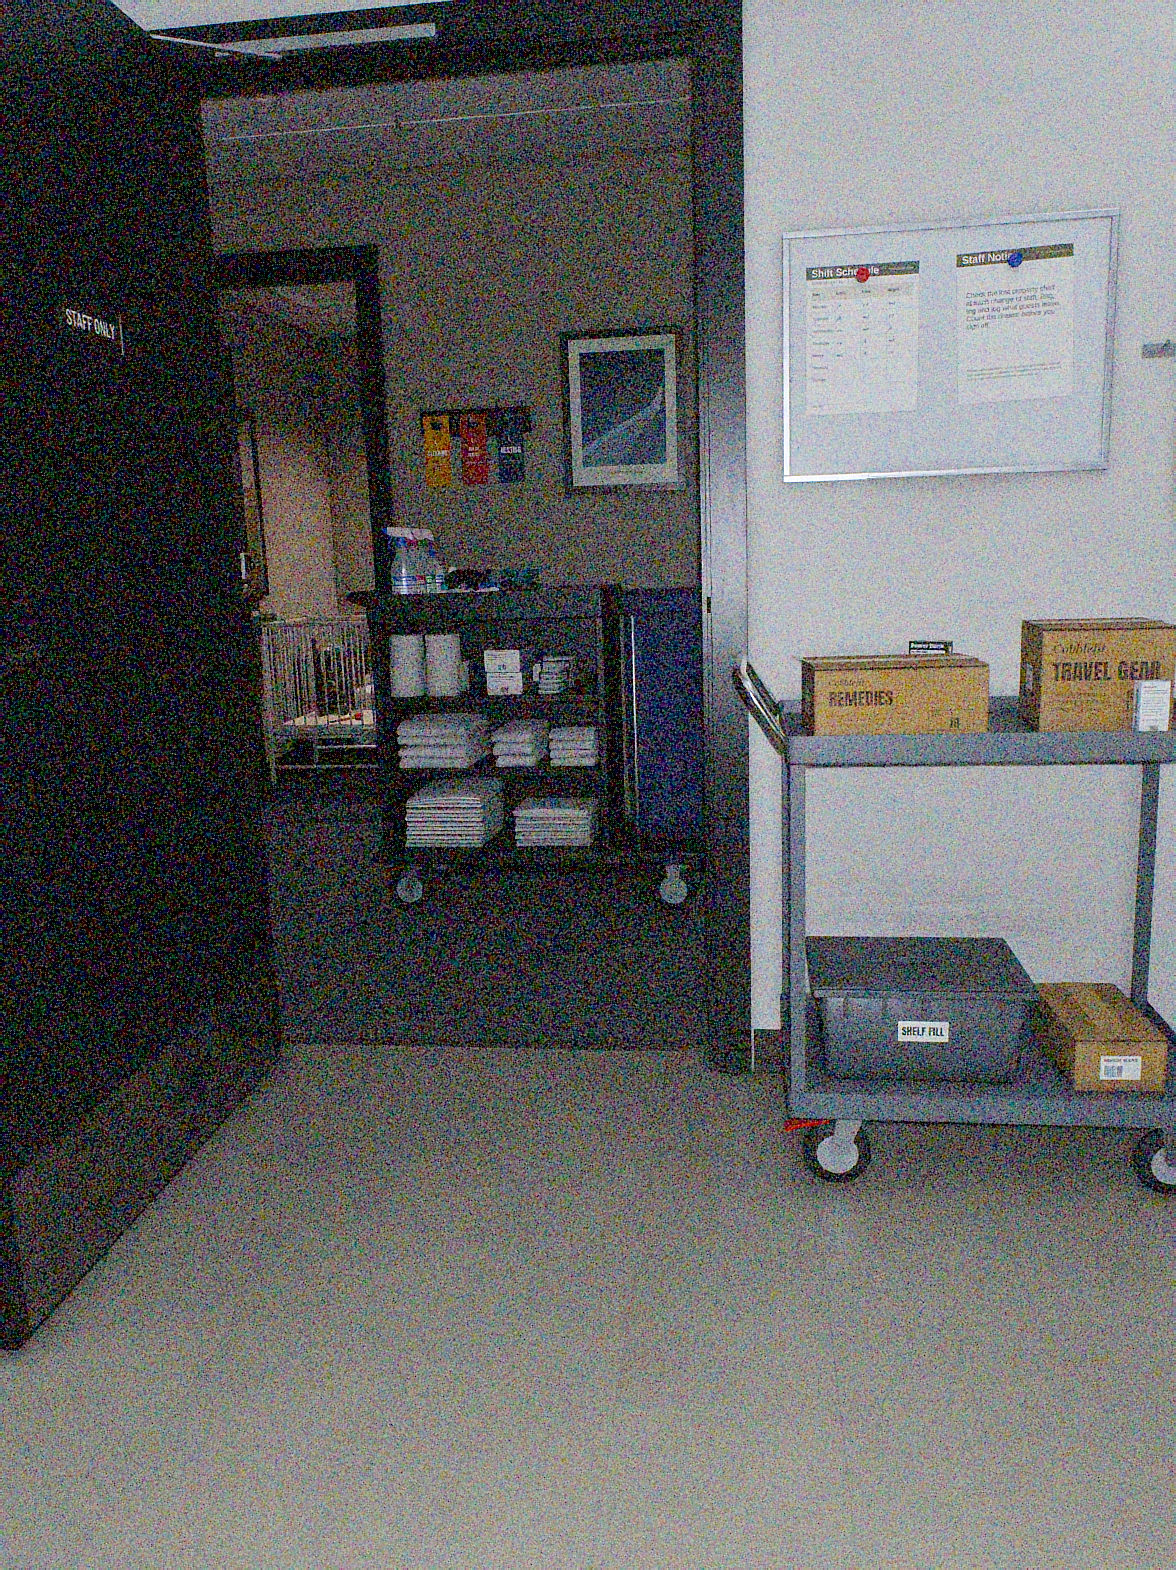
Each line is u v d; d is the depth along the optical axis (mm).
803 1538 1414
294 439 6683
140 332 2185
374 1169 2309
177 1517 1478
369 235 4110
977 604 2432
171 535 2297
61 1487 1533
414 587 3834
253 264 4161
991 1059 2199
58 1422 1651
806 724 2238
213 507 2483
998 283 2304
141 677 2176
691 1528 1435
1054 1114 2078
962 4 2232
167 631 2277
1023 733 1963
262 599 6219
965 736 1976
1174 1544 1388
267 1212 2169
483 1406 1653
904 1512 1447
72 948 1942
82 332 1984
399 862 3939
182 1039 2318
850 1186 2188
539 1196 2191
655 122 3702
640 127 3741
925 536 2420
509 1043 2877
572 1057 2792
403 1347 1783
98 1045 2018
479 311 4110
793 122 2307
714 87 2297
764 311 2379
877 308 2341
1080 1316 1800
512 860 3887
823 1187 2188
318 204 4112
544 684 3848
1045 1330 1771
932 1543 1401
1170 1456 1521
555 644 4236
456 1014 3081
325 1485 1521
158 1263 2021
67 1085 1924
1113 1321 1786
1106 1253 1956
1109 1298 1840
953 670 2070
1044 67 2234
